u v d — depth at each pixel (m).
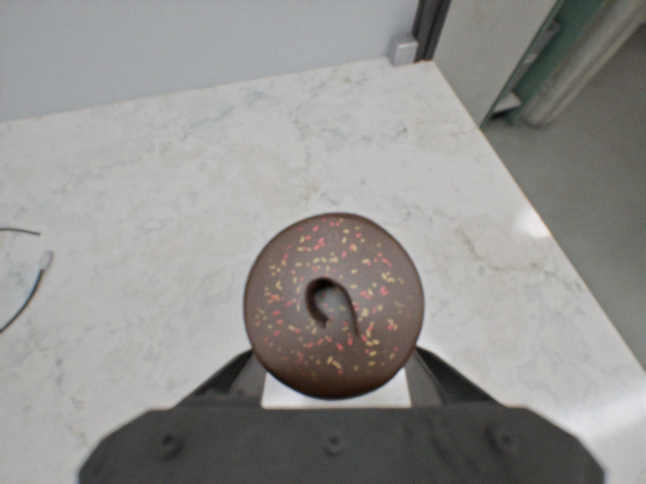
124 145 0.417
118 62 0.411
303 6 0.400
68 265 0.329
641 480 0.226
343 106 0.442
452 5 0.762
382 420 0.061
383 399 0.257
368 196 0.362
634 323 0.937
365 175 0.377
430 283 0.306
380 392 0.260
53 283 0.319
